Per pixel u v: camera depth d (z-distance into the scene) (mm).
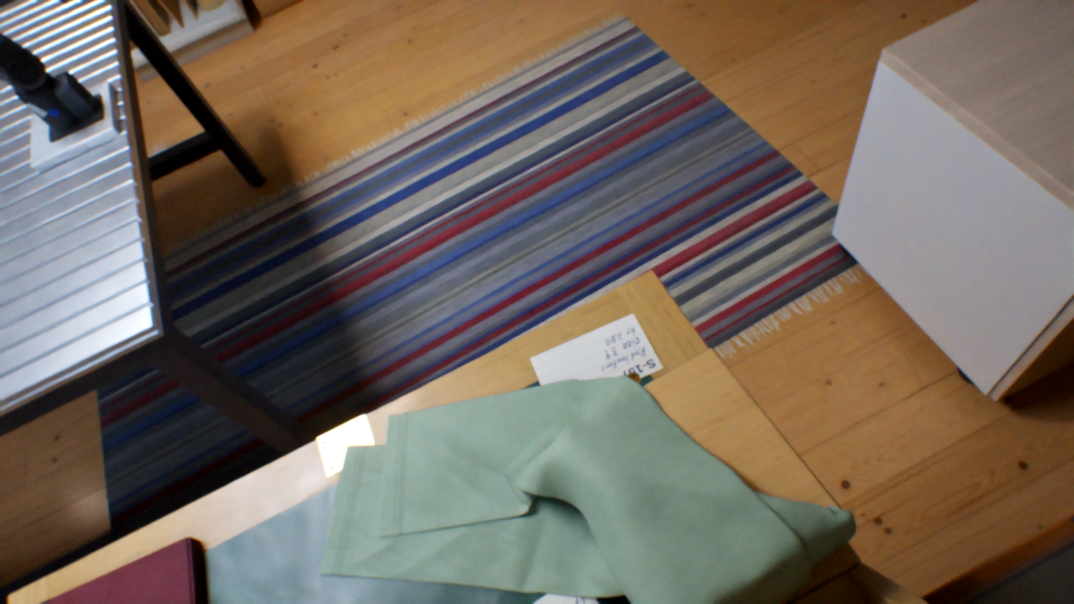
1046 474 1258
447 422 734
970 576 717
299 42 2521
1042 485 1249
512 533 656
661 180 1813
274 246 1978
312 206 2036
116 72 1305
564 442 582
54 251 1062
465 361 1640
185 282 1975
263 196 2109
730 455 548
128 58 1430
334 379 1689
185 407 1737
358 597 656
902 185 1239
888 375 1415
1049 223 975
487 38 2302
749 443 550
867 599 565
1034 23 1088
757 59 1985
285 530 709
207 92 2471
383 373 1669
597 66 2107
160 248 1113
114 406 1786
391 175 2037
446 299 1750
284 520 715
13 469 1748
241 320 1854
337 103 2280
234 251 2001
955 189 1119
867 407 1389
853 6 2021
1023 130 986
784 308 1545
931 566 1217
